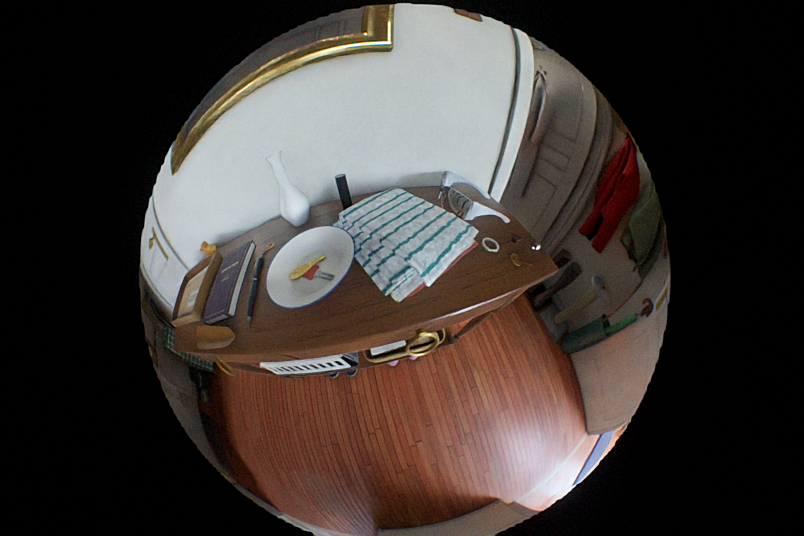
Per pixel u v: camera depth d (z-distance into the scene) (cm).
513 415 57.3
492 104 18.3
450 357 82.4
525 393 64.0
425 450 51.5
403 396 70.2
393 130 22.5
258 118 10.2
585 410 36.4
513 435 49.1
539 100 33.3
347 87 13.2
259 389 60.4
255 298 15.8
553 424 44.1
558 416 46.4
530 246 21.4
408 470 43.6
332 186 28.6
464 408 64.7
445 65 11.2
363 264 17.9
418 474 41.7
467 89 15.8
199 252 20.5
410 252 16.9
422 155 28.2
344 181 21.6
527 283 17.6
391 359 67.4
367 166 27.5
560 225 76.7
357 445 52.0
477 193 32.4
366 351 61.2
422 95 17.2
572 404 47.1
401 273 16.1
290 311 15.2
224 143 8.8
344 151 23.5
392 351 62.2
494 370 75.8
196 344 9.1
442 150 27.9
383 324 14.8
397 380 75.5
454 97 17.6
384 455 49.4
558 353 74.7
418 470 43.4
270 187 22.6
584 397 43.9
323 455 44.6
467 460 44.8
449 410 64.7
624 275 30.2
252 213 24.5
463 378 74.8
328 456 44.8
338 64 8.5
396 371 78.2
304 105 13.2
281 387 65.5
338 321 14.9
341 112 17.0
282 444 41.7
